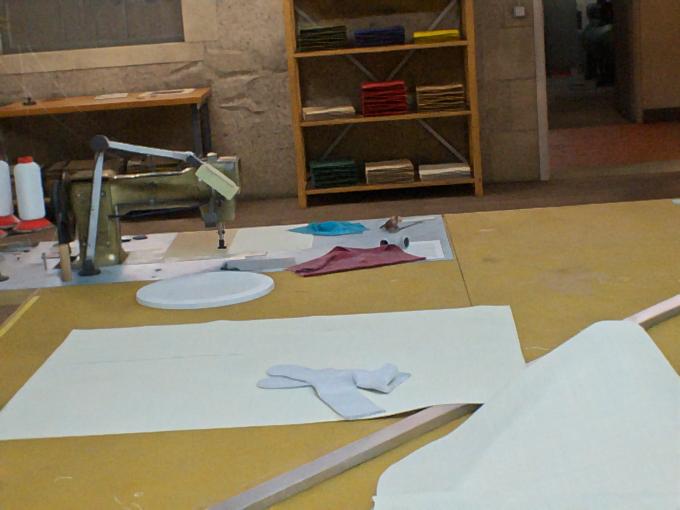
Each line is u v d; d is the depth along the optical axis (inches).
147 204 149.40
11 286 142.61
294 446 89.17
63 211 148.84
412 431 88.76
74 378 107.92
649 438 75.97
